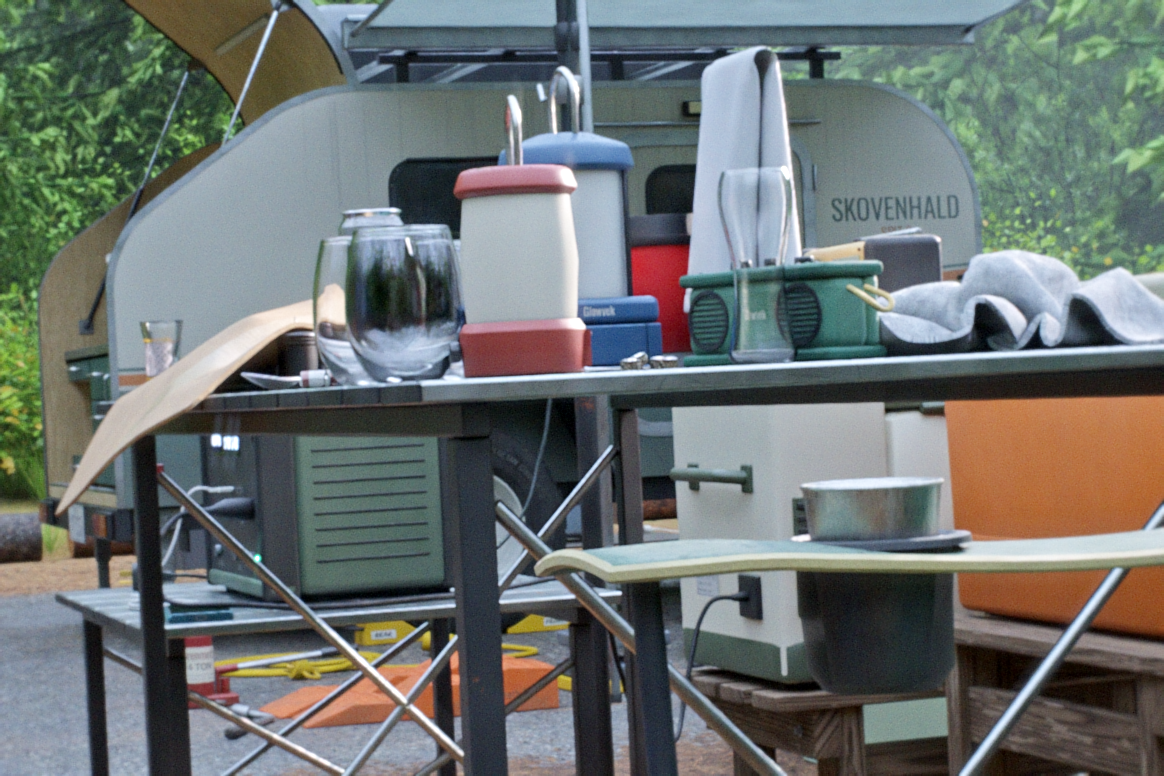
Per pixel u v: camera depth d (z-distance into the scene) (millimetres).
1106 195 33725
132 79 18083
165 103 19209
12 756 5513
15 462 13745
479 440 1675
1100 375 1991
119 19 21348
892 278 2092
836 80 8288
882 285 2090
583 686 3150
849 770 3591
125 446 2378
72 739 5751
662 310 2101
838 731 3581
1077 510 3160
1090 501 3130
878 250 2089
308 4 7794
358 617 3035
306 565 3188
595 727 3154
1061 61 36180
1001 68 39433
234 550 2860
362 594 3302
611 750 3992
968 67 33818
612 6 7560
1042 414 3226
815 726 3571
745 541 1380
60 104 19284
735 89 2012
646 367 1907
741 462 3672
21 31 24089
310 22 7806
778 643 3581
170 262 7612
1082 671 3483
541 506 7726
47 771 5257
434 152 7869
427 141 7862
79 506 8178
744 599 3647
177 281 7617
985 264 1934
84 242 8991
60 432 8955
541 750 5213
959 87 36860
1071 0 31330
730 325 1896
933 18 8180
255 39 8406
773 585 3586
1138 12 32454
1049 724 3188
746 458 3654
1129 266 30227
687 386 1690
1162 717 2909
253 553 3233
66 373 8964
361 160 7797
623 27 7992
